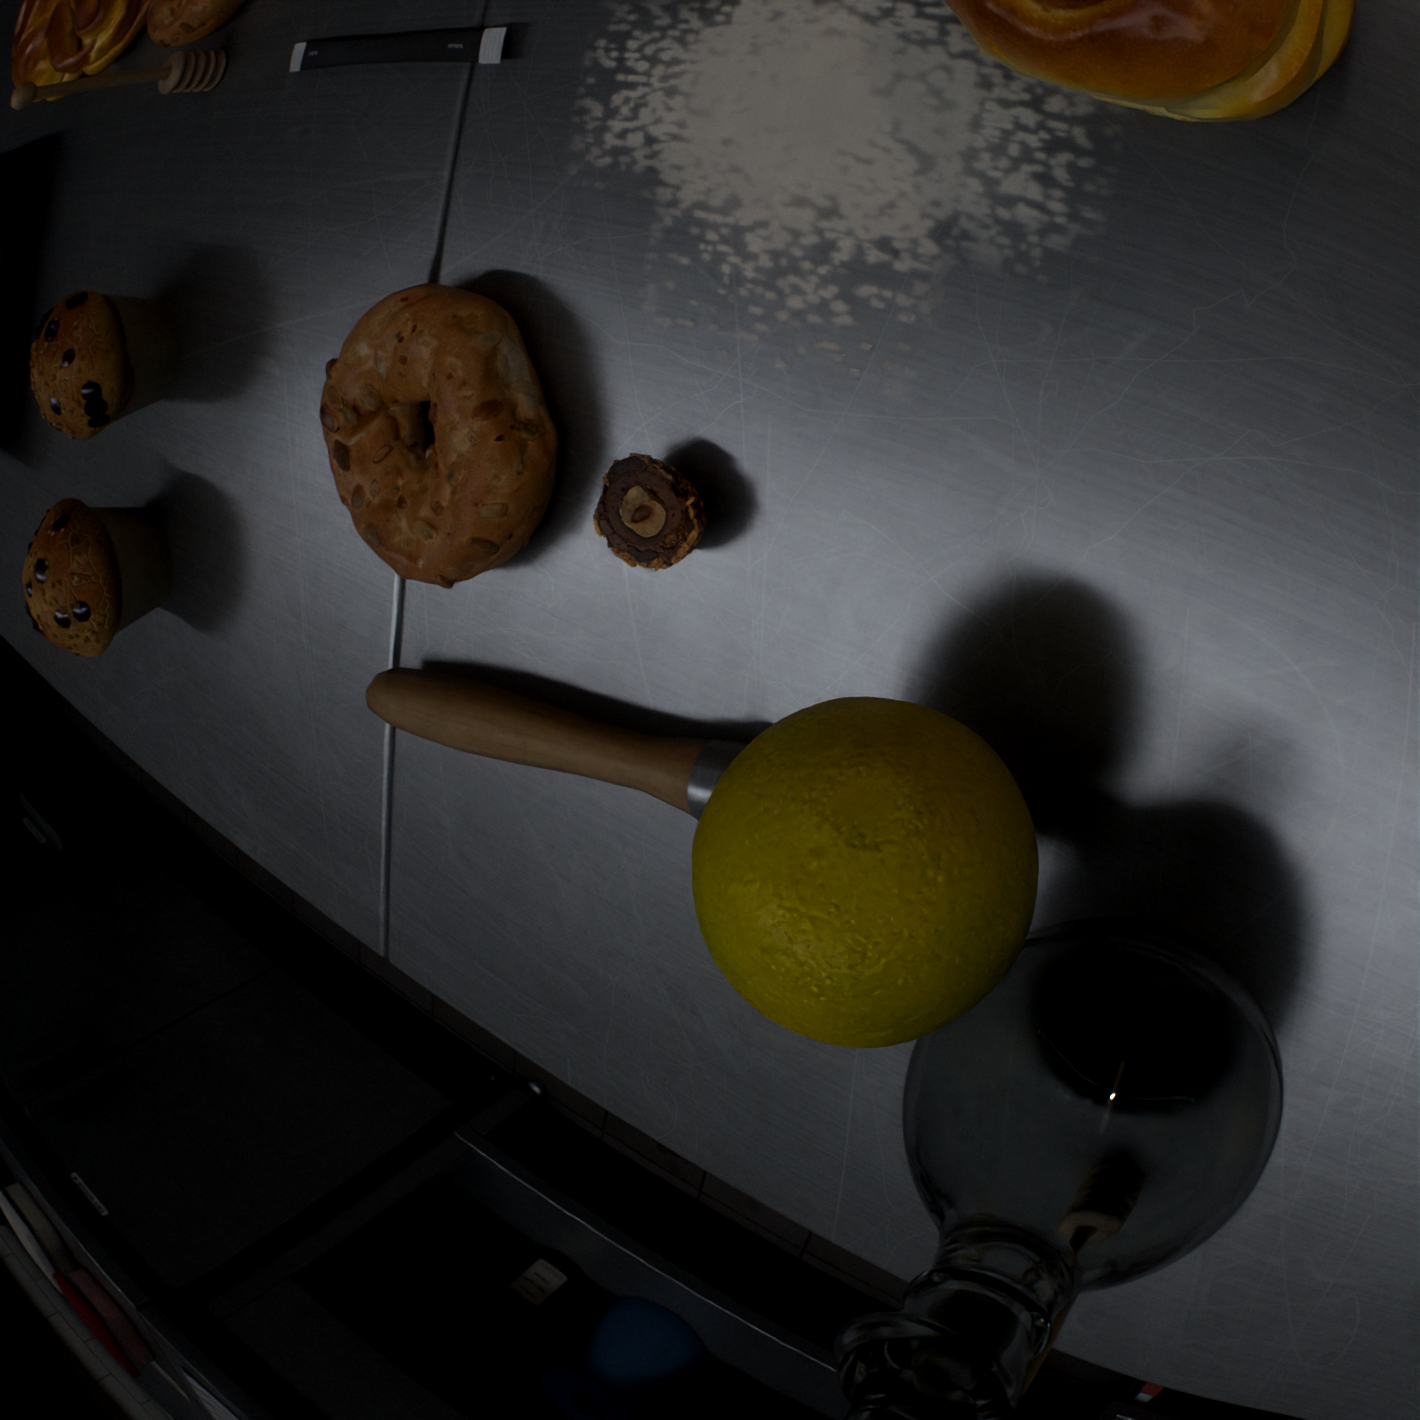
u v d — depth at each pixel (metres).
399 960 0.433
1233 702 0.235
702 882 0.225
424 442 0.338
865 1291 1.621
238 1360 1.198
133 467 0.449
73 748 2.628
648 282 0.285
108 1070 1.619
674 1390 1.492
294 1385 1.195
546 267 0.300
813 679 0.293
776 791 0.215
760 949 0.212
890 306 0.252
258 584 0.414
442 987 0.422
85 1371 1.493
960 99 0.226
